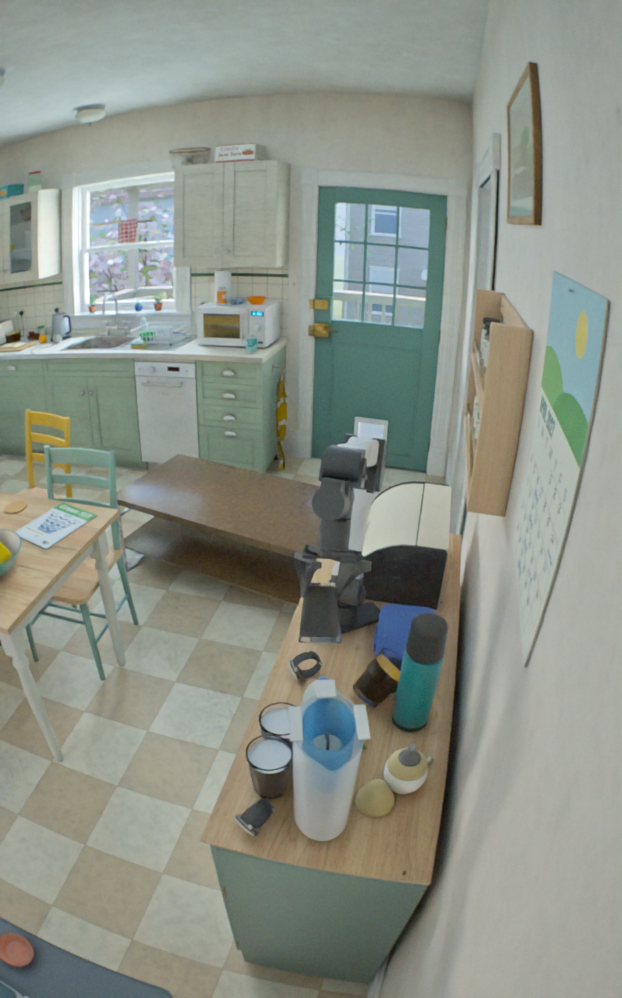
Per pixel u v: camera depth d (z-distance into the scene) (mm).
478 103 2227
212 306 3660
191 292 4025
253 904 1054
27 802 1825
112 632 2416
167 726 2240
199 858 1717
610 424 456
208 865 1695
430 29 1523
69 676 2440
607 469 458
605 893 252
